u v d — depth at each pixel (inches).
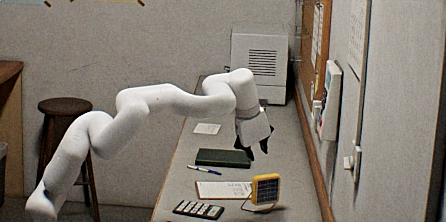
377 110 58.11
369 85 62.66
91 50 168.67
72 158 75.21
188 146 113.27
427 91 42.17
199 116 76.07
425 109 42.37
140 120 73.17
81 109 155.60
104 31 167.75
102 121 75.75
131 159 171.45
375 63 60.32
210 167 103.70
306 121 120.09
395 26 52.76
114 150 73.40
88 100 170.42
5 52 170.78
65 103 160.51
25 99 171.92
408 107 46.97
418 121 43.92
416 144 44.00
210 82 78.57
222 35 165.29
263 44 139.07
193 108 75.53
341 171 76.50
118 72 168.78
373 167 58.08
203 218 85.16
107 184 172.93
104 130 72.97
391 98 52.77
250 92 78.54
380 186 54.51
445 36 36.32
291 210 88.26
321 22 98.32
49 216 76.09
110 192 173.15
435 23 41.17
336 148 81.87
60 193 76.74
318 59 100.13
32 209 75.81
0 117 172.12
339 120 80.52
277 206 89.51
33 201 76.06
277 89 140.02
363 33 64.54
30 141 173.31
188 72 167.21
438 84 37.09
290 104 142.04
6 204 169.72
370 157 59.80
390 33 54.53
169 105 76.23
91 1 167.07
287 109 138.10
